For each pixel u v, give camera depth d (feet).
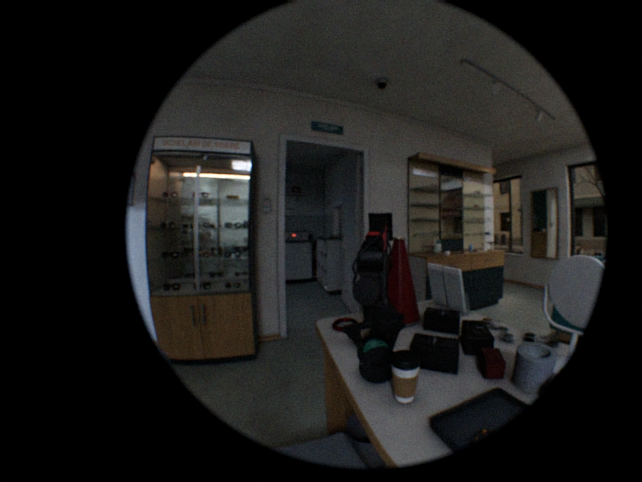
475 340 1.956
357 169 8.327
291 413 3.704
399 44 4.963
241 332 5.176
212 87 5.872
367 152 8.078
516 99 6.925
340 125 7.673
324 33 4.581
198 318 4.755
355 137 7.918
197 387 3.926
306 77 6.247
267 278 6.649
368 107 8.055
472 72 5.831
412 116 8.740
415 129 9.081
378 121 8.327
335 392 2.867
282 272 6.806
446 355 1.757
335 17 4.105
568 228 10.612
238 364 5.164
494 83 6.002
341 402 2.902
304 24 4.245
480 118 8.586
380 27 4.427
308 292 12.196
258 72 5.820
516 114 7.955
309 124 7.205
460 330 2.524
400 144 8.750
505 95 6.786
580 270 1.484
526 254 12.904
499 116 8.272
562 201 10.855
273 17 3.875
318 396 4.252
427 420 1.222
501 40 4.335
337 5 3.750
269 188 6.686
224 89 6.034
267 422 3.382
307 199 16.435
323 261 12.469
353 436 2.821
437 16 3.963
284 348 6.183
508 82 6.055
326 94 7.206
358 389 1.550
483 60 5.256
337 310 9.473
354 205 8.884
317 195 16.757
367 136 8.124
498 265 9.612
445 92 6.972
